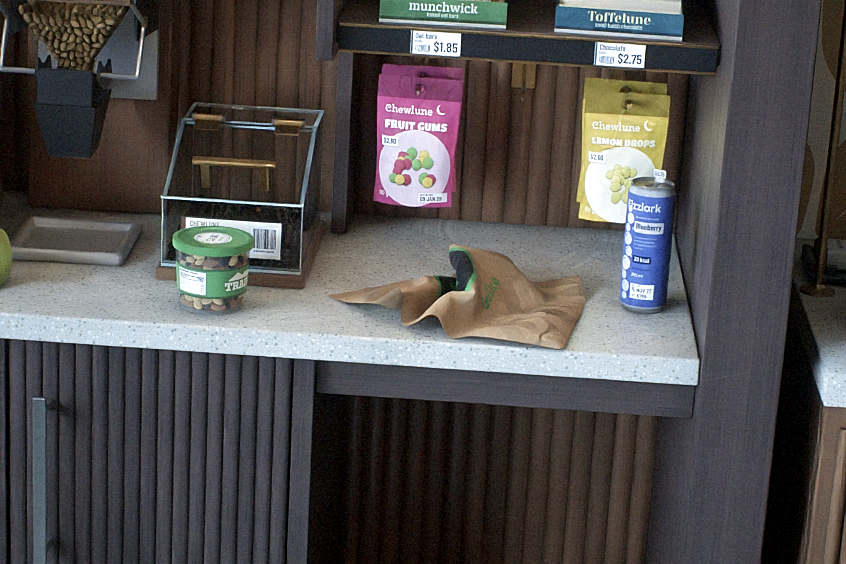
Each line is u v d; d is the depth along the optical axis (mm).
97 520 2597
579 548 3102
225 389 2541
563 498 3081
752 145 2381
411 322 2533
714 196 2453
